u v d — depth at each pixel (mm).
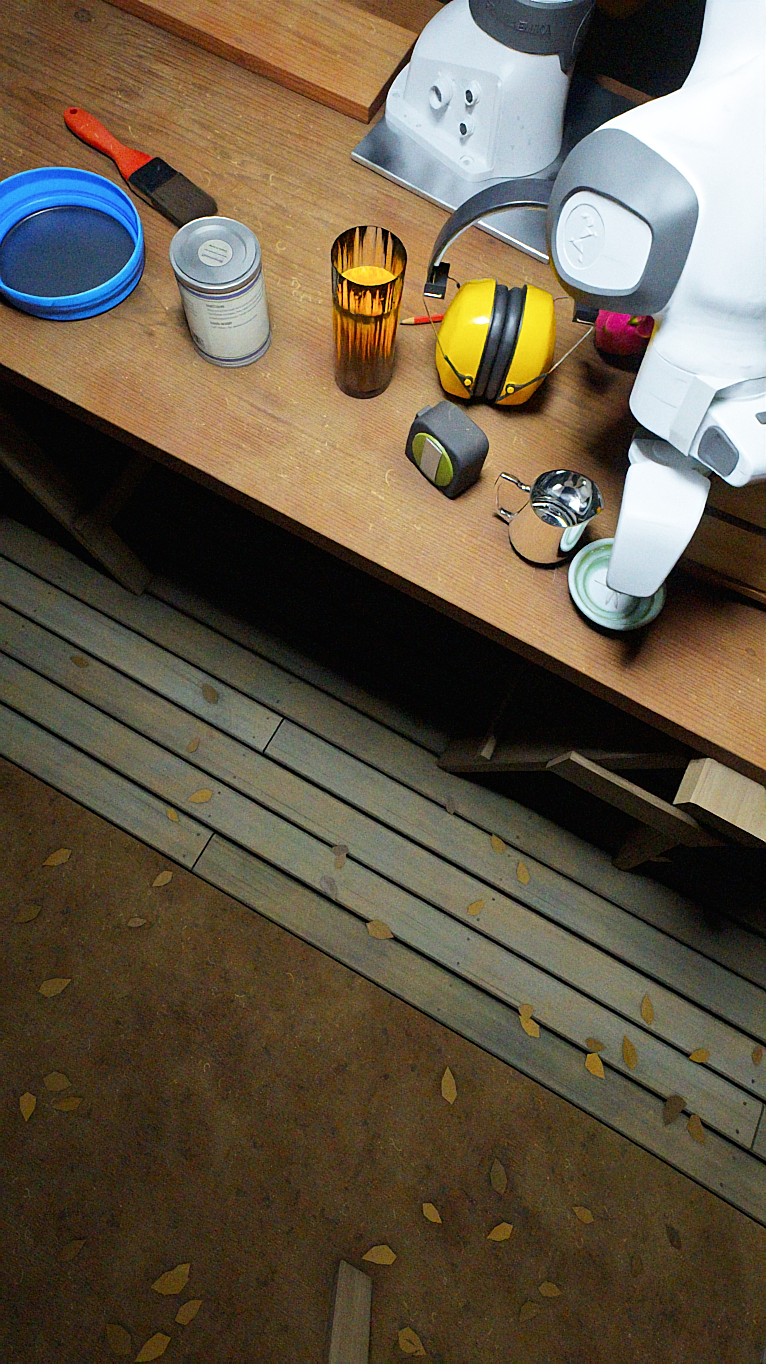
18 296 642
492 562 617
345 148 760
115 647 1381
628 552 443
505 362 594
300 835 1289
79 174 690
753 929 1281
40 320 672
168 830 1281
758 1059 1210
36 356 660
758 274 334
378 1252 1100
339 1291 1035
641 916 1277
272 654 1392
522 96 679
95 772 1306
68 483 1128
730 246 334
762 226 321
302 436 647
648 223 348
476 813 1317
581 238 383
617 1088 1187
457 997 1218
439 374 676
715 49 390
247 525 1476
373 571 633
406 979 1223
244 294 590
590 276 390
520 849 1306
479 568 615
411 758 1343
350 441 648
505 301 573
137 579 1380
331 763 1332
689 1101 1188
